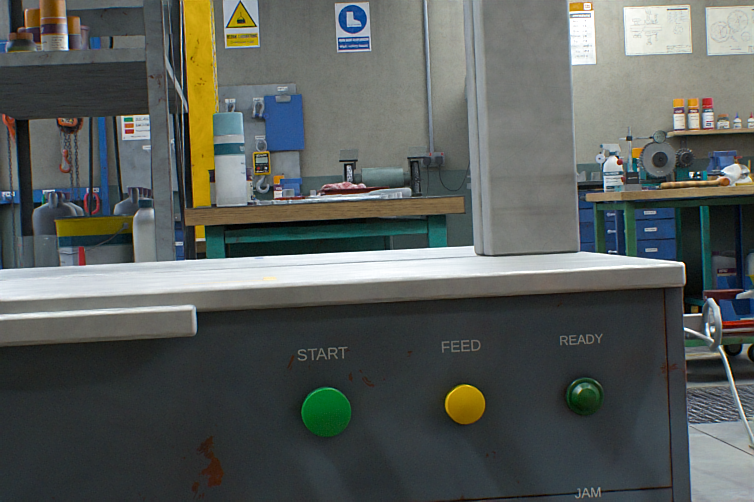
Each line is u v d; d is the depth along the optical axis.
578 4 9.922
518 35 1.228
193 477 0.970
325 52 9.796
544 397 0.987
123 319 0.936
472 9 1.277
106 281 1.115
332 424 0.968
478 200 1.283
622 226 7.643
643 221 9.421
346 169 9.439
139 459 0.967
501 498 0.987
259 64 9.763
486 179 1.234
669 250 9.439
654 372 0.993
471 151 1.304
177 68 5.149
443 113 9.868
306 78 9.789
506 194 1.230
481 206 1.282
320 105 9.801
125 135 9.671
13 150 9.647
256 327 0.971
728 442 5.365
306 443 0.975
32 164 9.658
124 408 0.965
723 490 4.510
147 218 3.856
